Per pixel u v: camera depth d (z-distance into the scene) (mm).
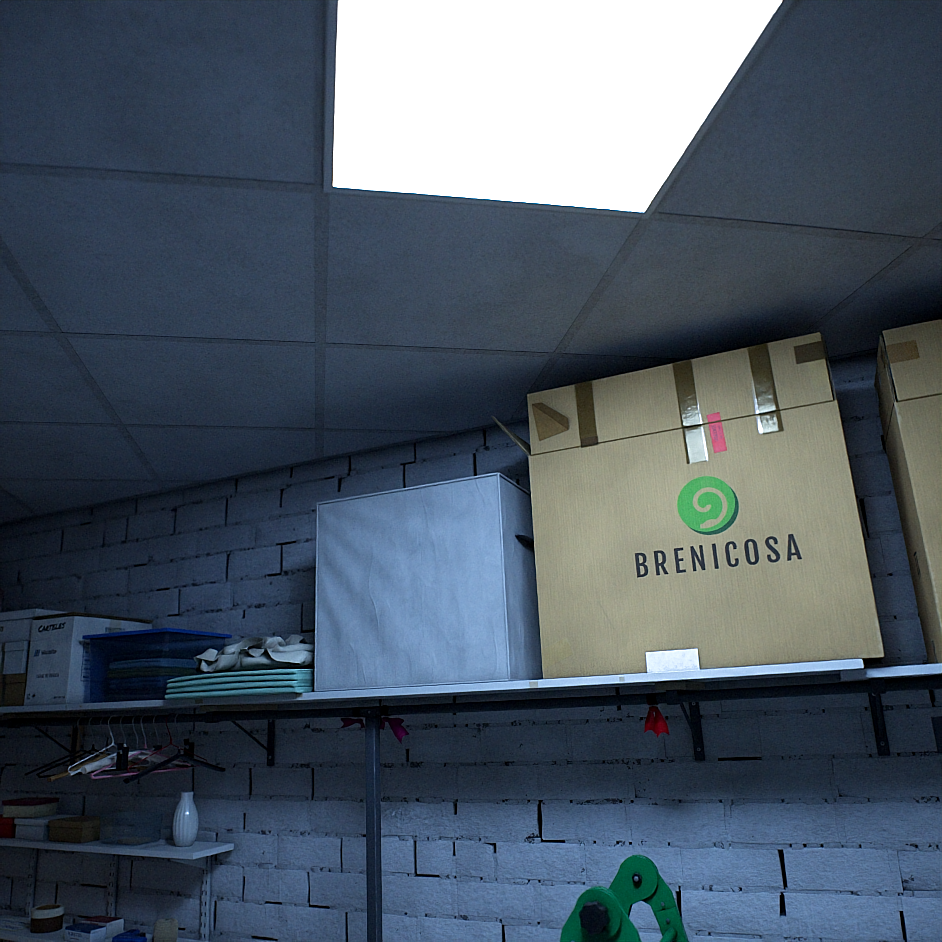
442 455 2550
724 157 1291
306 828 2423
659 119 1190
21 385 2034
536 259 1570
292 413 2314
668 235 1506
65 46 1013
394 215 1409
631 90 1131
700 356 2048
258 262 1536
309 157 1251
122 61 1043
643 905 1964
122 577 3030
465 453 2515
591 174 1311
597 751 2108
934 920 1701
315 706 2516
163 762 2285
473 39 1031
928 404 1655
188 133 1184
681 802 1990
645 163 1289
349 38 1021
